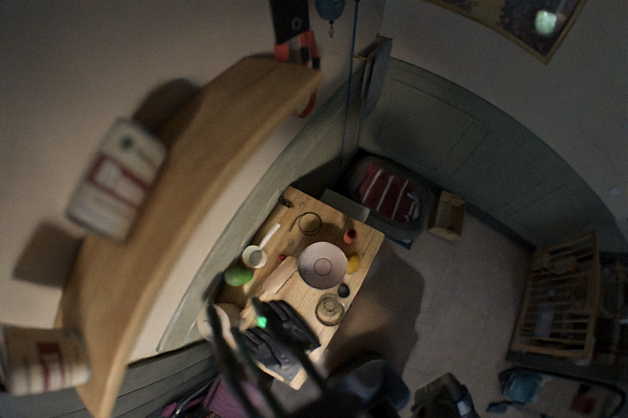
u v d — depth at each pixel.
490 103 0.757
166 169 0.187
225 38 0.230
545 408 0.627
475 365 1.029
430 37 0.673
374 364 0.911
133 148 0.130
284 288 0.618
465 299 1.262
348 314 1.260
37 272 0.078
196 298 0.488
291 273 0.604
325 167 1.105
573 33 0.218
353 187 1.468
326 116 0.769
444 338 1.153
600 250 0.702
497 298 1.238
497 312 1.190
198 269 0.454
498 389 0.891
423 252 1.426
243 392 0.111
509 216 1.267
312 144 0.778
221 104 0.227
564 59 0.328
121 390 0.208
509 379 0.844
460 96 0.838
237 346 0.201
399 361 1.108
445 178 1.421
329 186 1.384
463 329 1.167
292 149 0.620
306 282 0.577
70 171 0.115
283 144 0.585
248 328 0.555
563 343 0.669
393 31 0.740
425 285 1.326
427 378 1.034
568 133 0.534
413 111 1.107
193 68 0.217
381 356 1.003
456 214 1.541
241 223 0.543
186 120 0.218
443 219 1.525
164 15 0.128
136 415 0.247
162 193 0.174
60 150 0.095
